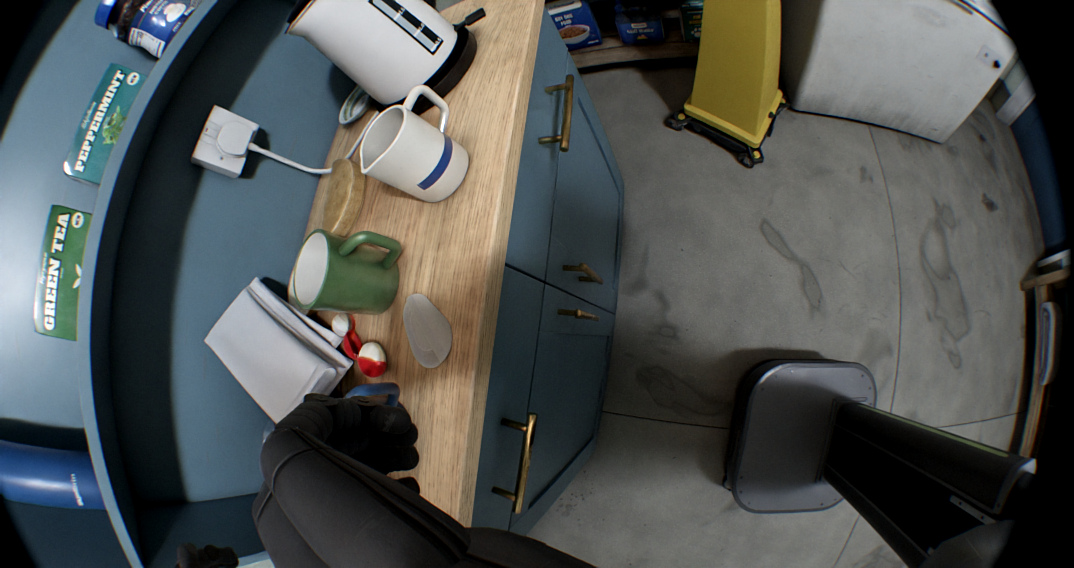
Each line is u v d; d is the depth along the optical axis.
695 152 1.019
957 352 0.331
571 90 0.390
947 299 0.396
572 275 0.561
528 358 0.419
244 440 0.366
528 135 0.375
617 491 0.964
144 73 0.153
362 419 0.094
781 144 0.849
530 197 0.391
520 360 0.397
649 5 0.809
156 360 0.245
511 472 0.399
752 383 0.663
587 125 0.643
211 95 0.271
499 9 0.353
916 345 0.481
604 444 1.023
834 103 0.636
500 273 0.300
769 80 0.610
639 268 1.072
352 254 0.277
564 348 0.577
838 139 0.715
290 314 0.356
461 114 0.336
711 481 0.818
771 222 0.858
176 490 0.228
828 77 0.550
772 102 0.748
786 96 0.833
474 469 0.279
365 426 0.095
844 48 0.404
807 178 0.792
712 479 0.818
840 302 0.696
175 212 0.266
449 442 0.273
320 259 0.307
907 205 0.536
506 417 0.374
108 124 0.104
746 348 0.854
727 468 0.688
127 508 0.111
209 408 0.317
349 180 0.380
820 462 0.489
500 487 0.373
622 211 1.028
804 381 0.569
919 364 0.460
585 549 0.959
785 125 0.839
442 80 0.334
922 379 0.439
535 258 0.416
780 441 0.570
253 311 0.334
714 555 0.727
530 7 0.324
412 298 0.316
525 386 0.417
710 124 0.888
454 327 0.289
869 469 0.286
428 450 0.283
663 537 0.841
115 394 0.172
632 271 1.083
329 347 0.345
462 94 0.343
